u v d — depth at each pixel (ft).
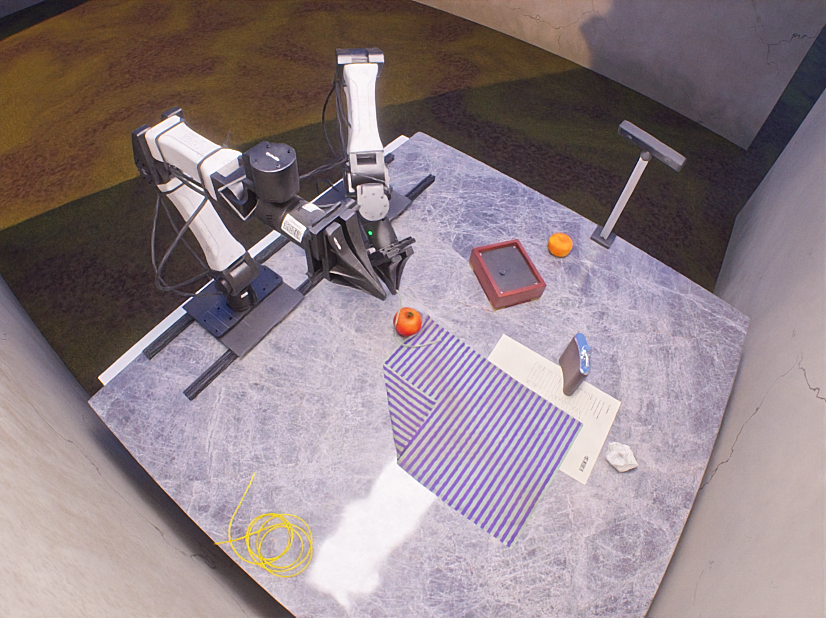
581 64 11.187
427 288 3.678
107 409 2.899
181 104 8.977
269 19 11.500
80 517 1.508
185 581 2.013
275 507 2.675
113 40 10.773
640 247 7.567
